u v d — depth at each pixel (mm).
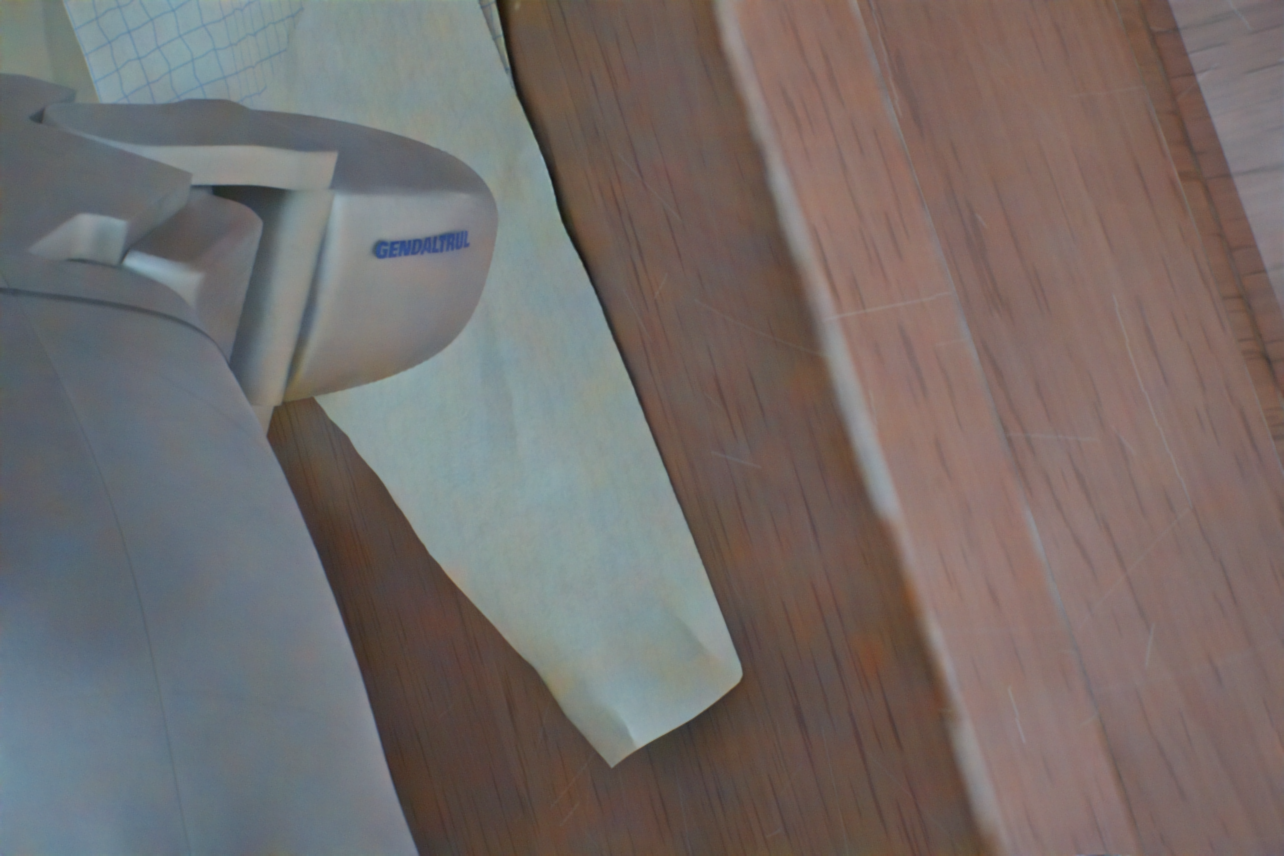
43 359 210
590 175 492
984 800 427
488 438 526
